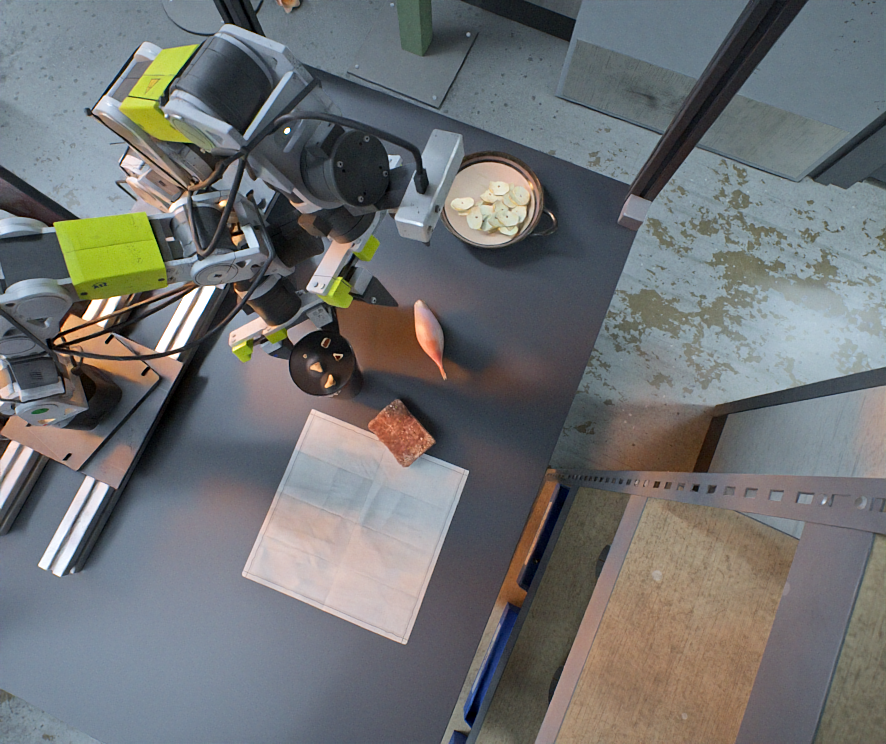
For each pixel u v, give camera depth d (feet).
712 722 2.227
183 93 1.200
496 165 2.844
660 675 2.265
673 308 5.711
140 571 2.554
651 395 5.528
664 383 5.552
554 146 6.111
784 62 4.699
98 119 1.575
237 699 2.437
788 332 5.644
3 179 3.367
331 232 1.614
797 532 3.481
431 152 1.344
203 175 1.790
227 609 2.515
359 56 6.337
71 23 6.529
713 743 2.211
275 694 2.440
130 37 6.478
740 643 2.286
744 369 5.571
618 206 2.900
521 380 2.716
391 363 2.741
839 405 3.631
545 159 2.961
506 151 2.974
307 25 6.480
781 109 5.150
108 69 6.391
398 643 2.477
